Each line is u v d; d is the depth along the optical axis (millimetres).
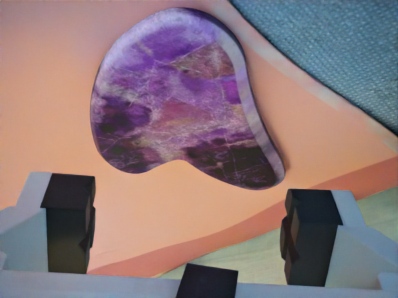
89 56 182
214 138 199
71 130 213
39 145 221
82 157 226
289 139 208
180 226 258
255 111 190
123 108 188
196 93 182
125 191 243
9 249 130
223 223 255
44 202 139
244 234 267
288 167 222
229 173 215
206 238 268
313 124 201
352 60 179
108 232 268
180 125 194
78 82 192
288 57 180
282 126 203
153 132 197
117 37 175
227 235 266
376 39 172
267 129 205
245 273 293
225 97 183
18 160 230
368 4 162
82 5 166
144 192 242
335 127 202
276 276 282
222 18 167
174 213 251
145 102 186
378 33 170
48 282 103
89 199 144
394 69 182
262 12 166
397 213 259
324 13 166
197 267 109
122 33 174
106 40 176
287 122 201
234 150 204
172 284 106
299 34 172
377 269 132
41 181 146
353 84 188
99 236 272
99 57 182
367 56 178
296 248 144
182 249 283
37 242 138
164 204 247
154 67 173
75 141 218
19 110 205
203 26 162
